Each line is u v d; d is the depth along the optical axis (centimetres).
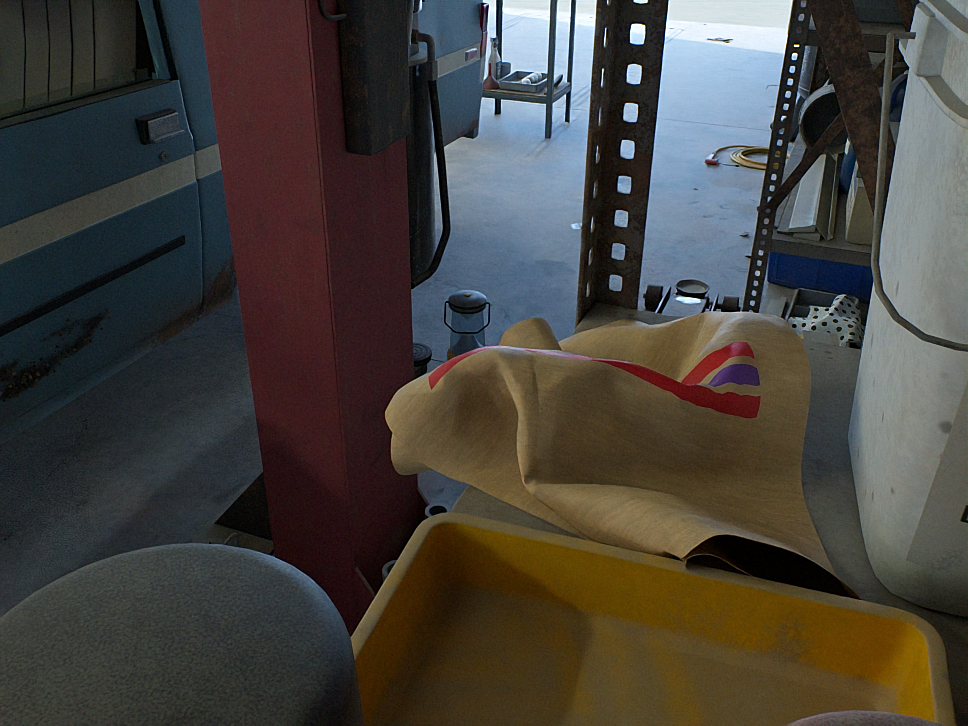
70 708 13.2
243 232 161.1
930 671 34.3
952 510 38.8
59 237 200.5
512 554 41.2
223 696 13.4
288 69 142.6
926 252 37.1
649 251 394.2
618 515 41.7
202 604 14.9
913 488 39.6
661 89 643.5
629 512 41.4
